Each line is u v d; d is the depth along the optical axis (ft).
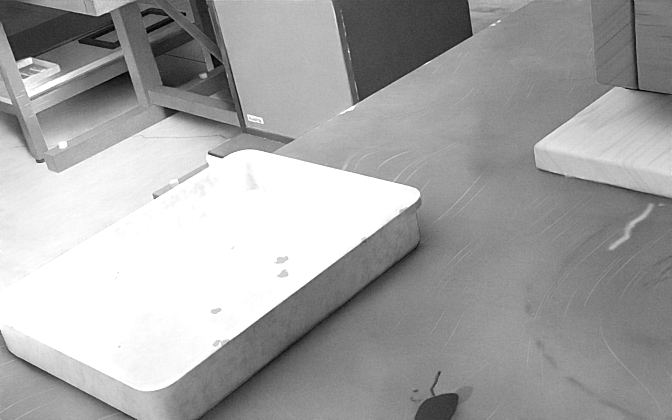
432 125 1.655
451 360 1.130
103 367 1.116
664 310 1.137
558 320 1.156
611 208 1.337
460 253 1.312
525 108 1.643
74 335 1.313
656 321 1.123
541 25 1.937
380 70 6.729
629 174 1.353
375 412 1.080
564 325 1.146
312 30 6.651
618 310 1.152
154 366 1.221
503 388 1.075
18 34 10.633
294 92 7.082
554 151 1.423
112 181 8.694
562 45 1.834
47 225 8.205
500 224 1.355
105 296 1.381
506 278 1.245
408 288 1.266
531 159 1.493
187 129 9.361
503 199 1.409
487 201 1.413
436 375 1.113
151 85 9.485
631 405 1.020
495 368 1.105
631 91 1.529
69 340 1.305
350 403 1.100
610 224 1.305
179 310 1.316
